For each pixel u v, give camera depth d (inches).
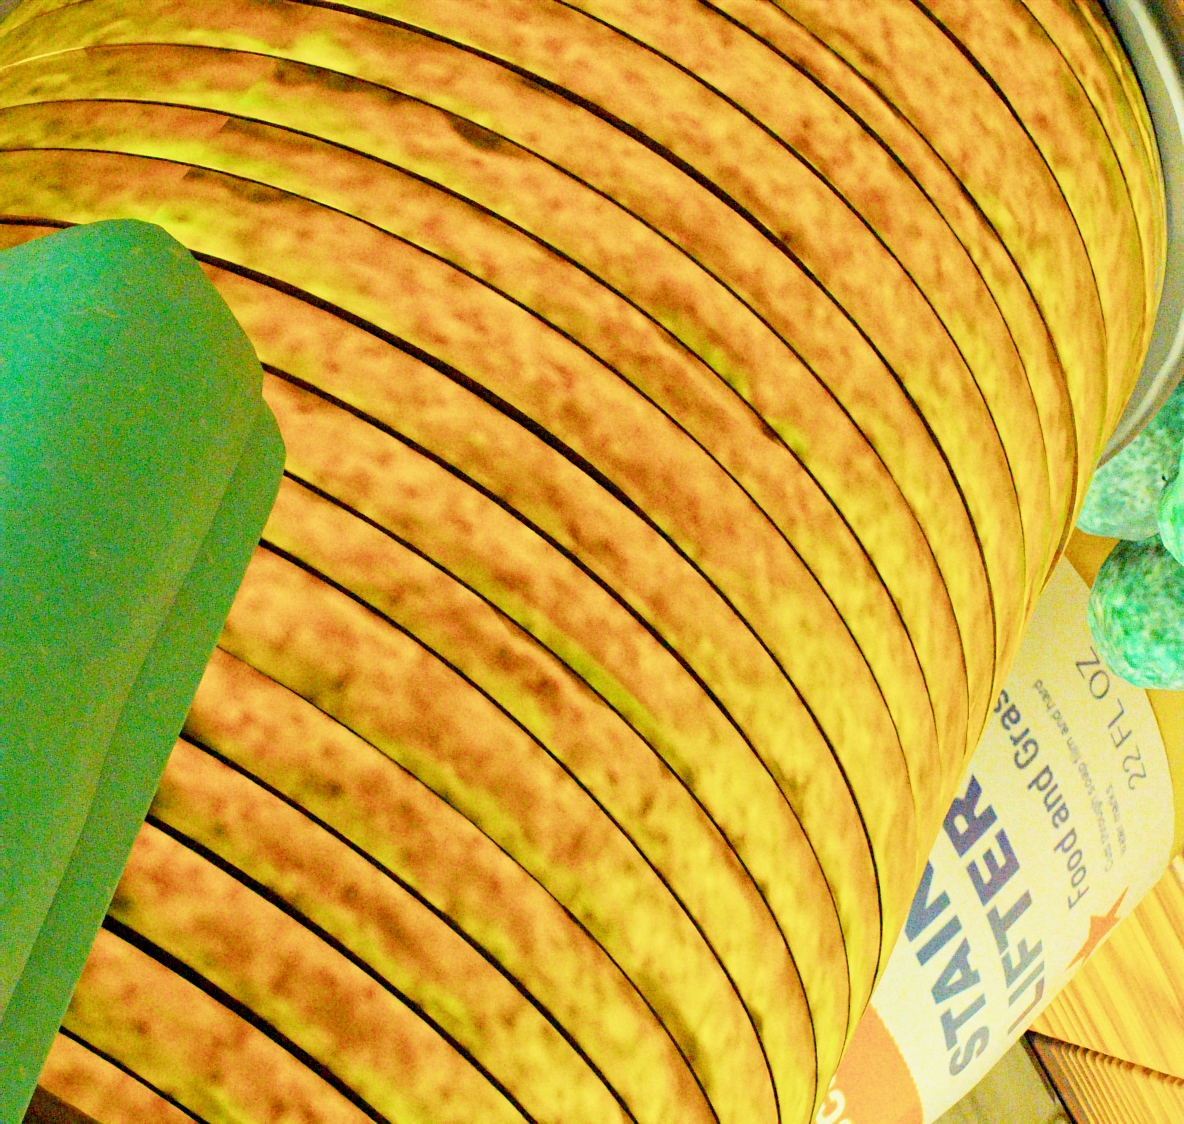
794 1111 5.65
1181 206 7.10
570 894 4.98
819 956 5.60
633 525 5.31
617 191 5.62
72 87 5.81
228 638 4.84
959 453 6.05
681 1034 5.15
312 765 4.78
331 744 4.81
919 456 5.92
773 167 5.83
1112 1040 21.30
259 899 4.64
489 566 5.11
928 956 16.00
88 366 4.05
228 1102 4.46
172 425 4.09
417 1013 4.73
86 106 5.74
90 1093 4.37
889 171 6.03
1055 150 6.48
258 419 4.39
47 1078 4.35
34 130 5.73
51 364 4.07
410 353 5.30
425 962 4.75
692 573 5.36
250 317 5.25
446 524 5.11
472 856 4.87
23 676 3.65
